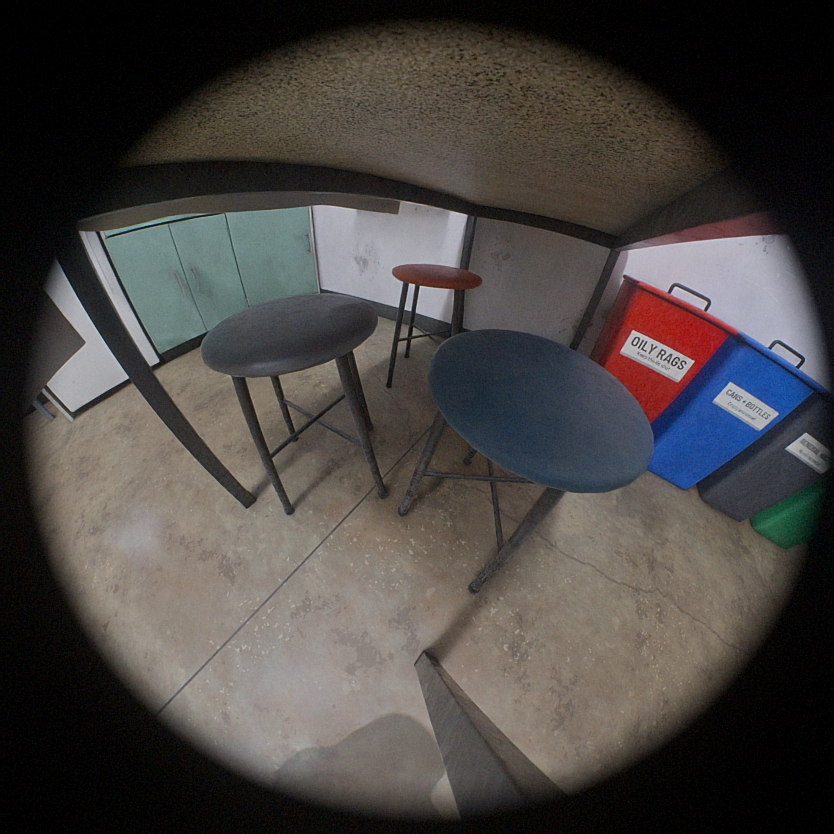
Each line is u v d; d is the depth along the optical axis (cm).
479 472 71.7
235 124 11.7
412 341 130.0
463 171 32.8
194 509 50.8
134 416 70.0
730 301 50.8
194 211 25.8
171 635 28.9
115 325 18.8
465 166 29.5
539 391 25.8
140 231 59.0
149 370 25.2
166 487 53.0
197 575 39.6
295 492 60.4
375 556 51.3
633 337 57.1
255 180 24.8
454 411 22.7
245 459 65.3
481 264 100.8
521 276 94.5
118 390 80.0
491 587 48.0
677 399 64.6
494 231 88.3
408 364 112.0
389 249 120.3
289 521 54.3
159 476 54.8
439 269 75.2
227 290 110.9
